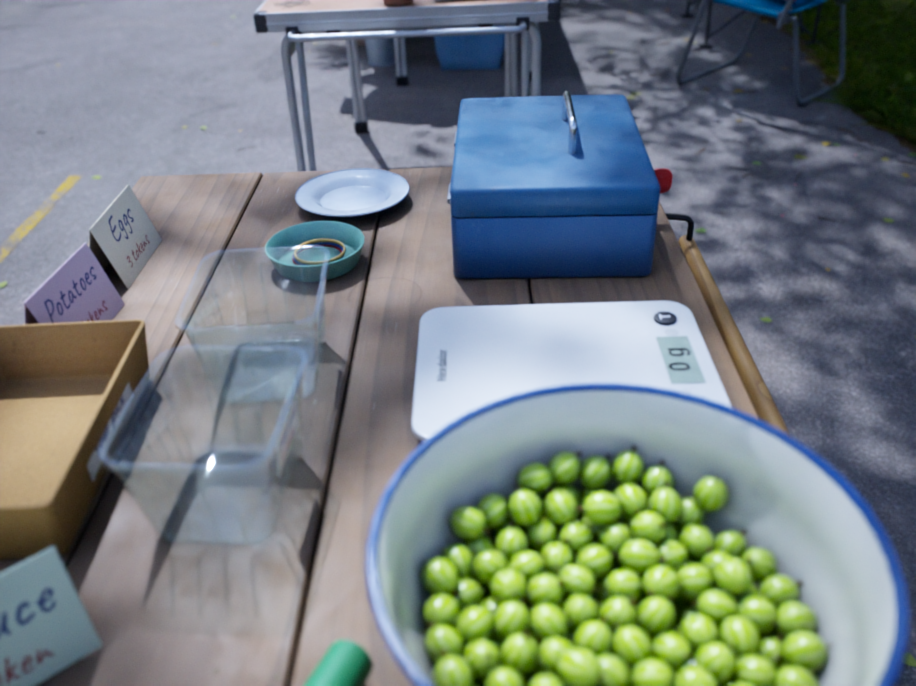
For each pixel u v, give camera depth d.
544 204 0.725
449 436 0.443
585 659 0.370
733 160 2.859
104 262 0.814
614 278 0.763
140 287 0.787
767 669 0.375
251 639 0.457
